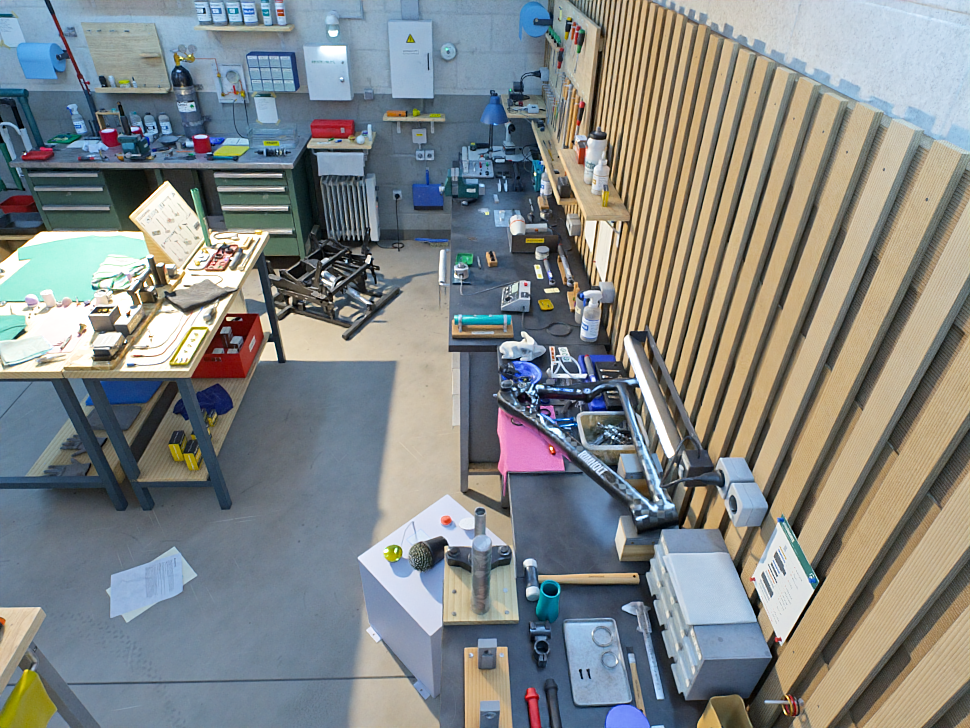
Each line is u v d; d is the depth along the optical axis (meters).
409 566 2.185
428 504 2.958
